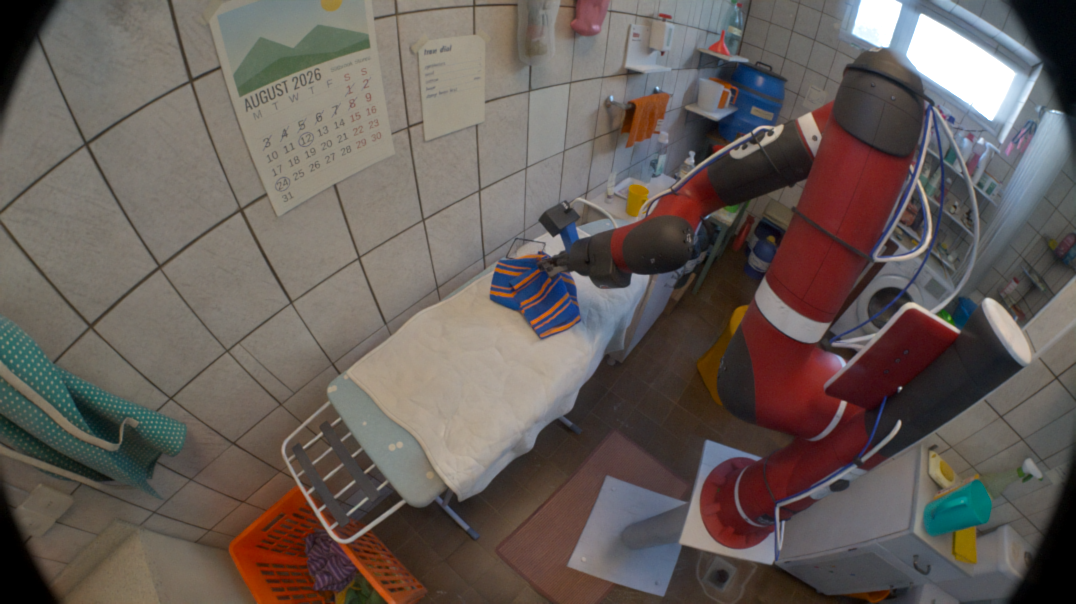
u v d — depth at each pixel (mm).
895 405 243
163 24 155
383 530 1135
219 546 560
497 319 783
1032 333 262
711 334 1874
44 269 139
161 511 383
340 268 591
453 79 544
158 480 371
